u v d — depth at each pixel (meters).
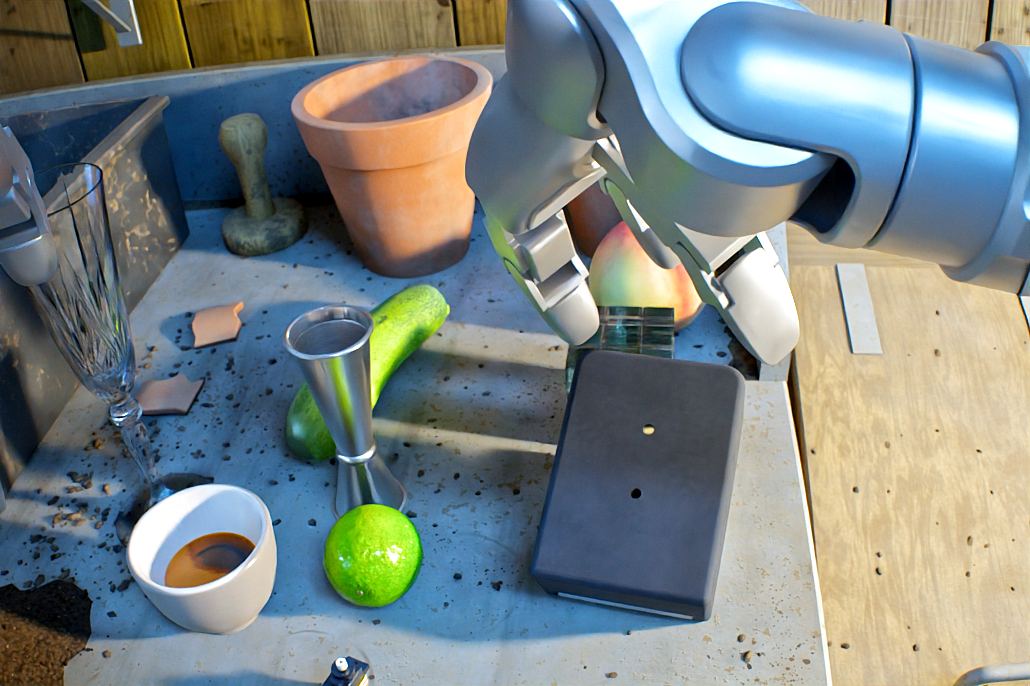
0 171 0.244
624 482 0.425
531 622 0.443
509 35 0.249
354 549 0.431
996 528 0.532
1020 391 0.594
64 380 0.610
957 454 0.571
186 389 0.608
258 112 0.792
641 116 0.215
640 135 0.222
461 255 0.718
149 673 0.432
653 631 0.431
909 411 0.598
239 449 0.565
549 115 0.262
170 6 0.775
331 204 0.822
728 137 0.206
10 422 0.547
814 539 0.549
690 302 0.581
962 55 0.205
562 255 0.376
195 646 0.445
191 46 0.798
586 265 0.699
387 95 0.723
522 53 0.243
